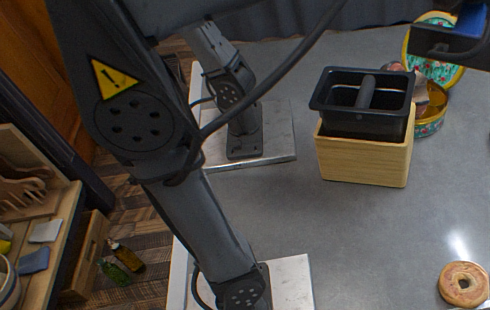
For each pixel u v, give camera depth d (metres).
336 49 1.043
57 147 1.401
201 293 0.625
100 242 1.568
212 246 0.412
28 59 1.607
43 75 1.680
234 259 0.441
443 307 0.619
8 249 1.314
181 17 0.243
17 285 1.163
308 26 1.062
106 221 1.629
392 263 0.666
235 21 1.031
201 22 0.255
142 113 0.262
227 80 0.708
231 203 0.750
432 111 0.839
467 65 0.408
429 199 0.744
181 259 0.686
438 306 0.620
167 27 0.243
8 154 1.309
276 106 0.887
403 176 0.729
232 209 0.742
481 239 0.689
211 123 0.285
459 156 0.806
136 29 0.236
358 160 0.711
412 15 1.100
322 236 0.702
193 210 0.364
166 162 0.309
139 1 0.225
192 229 0.381
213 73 0.697
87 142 1.858
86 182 1.533
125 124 0.262
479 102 0.903
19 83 1.532
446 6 0.326
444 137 0.840
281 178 0.784
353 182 0.765
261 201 0.751
